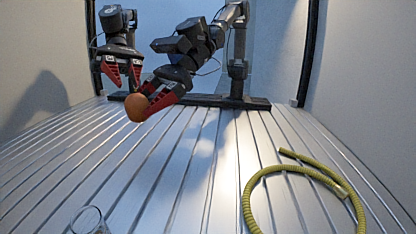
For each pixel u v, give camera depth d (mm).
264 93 1974
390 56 228
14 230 106
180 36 255
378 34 254
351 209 198
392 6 188
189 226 201
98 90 834
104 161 319
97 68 345
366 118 320
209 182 299
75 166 285
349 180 266
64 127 449
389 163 226
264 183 298
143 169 312
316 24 562
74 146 355
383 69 256
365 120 324
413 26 148
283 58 1268
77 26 605
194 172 316
